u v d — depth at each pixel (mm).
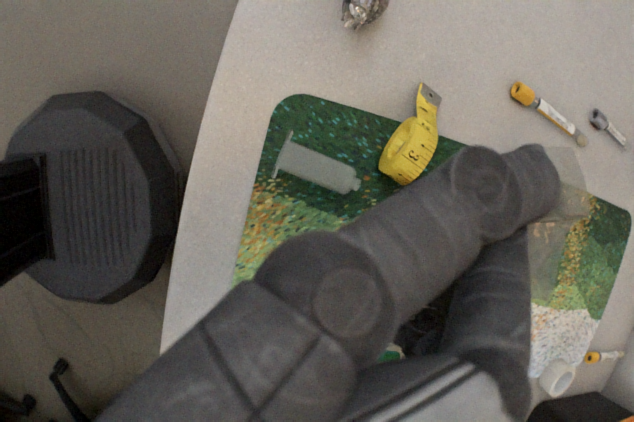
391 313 62
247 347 51
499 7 280
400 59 273
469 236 71
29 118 778
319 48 263
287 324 54
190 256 270
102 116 798
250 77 258
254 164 268
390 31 269
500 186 77
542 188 84
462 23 277
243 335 53
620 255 348
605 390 389
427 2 270
